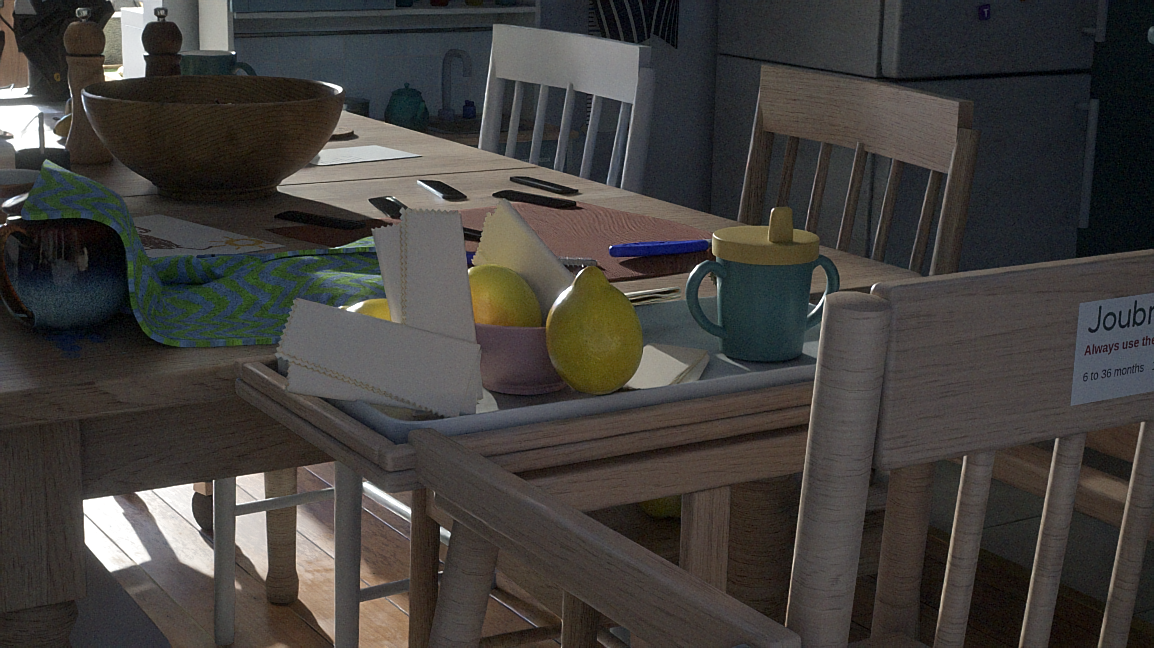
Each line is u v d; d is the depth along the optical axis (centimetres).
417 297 119.6
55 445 135.1
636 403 120.0
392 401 117.1
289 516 280.3
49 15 242.2
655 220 190.8
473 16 412.5
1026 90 415.6
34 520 135.5
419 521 212.6
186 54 255.2
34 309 136.7
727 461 121.9
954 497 340.0
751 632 82.6
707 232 185.1
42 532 136.0
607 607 97.4
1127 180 455.1
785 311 133.7
